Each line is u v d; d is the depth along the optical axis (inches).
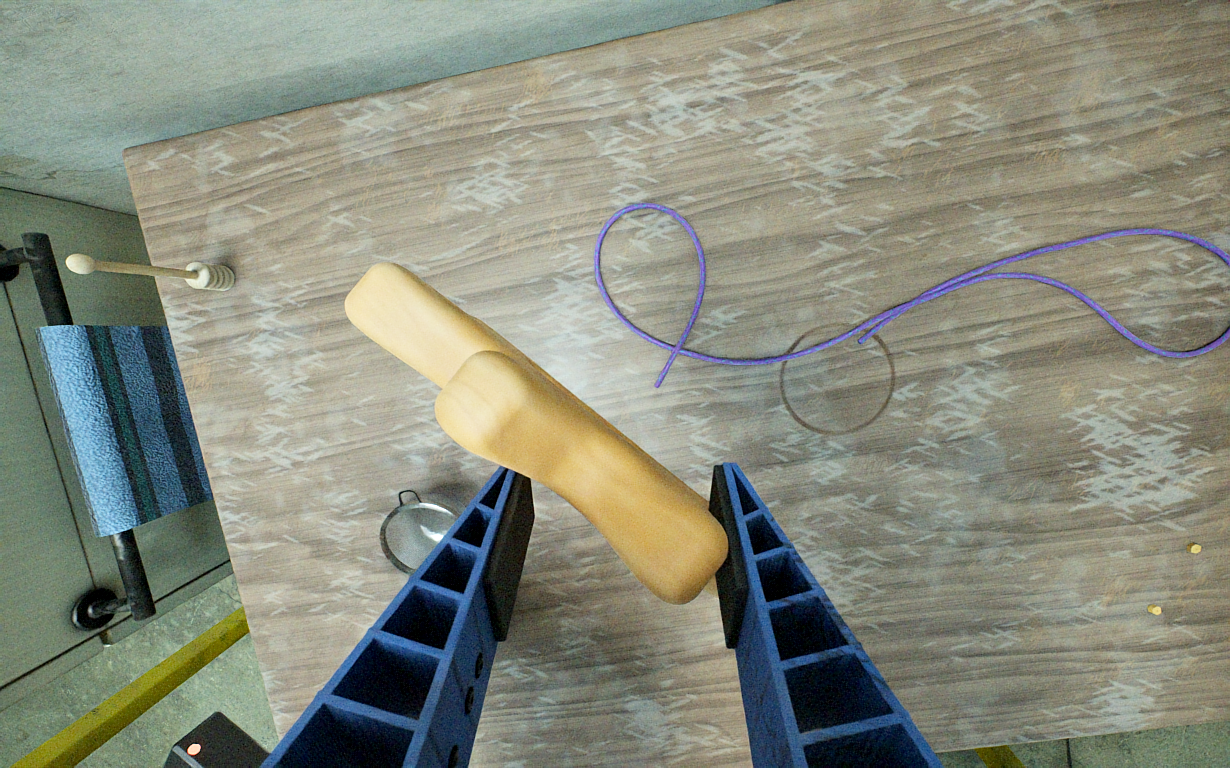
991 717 16.43
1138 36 13.97
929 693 16.45
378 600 17.14
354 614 17.25
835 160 14.76
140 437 18.80
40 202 19.35
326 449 16.63
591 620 16.80
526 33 14.79
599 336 15.72
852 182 14.81
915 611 16.17
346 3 12.35
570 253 15.48
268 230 15.91
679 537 3.43
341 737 2.80
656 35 14.65
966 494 15.66
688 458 16.00
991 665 16.23
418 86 15.18
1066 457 15.36
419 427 16.37
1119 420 15.16
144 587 18.43
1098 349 14.96
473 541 3.95
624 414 15.96
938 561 15.94
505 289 15.71
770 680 2.80
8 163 16.81
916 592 16.09
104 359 18.02
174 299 16.33
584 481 4.06
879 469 15.71
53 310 17.17
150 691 27.42
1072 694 16.20
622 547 3.66
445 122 15.24
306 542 17.04
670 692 16.94
